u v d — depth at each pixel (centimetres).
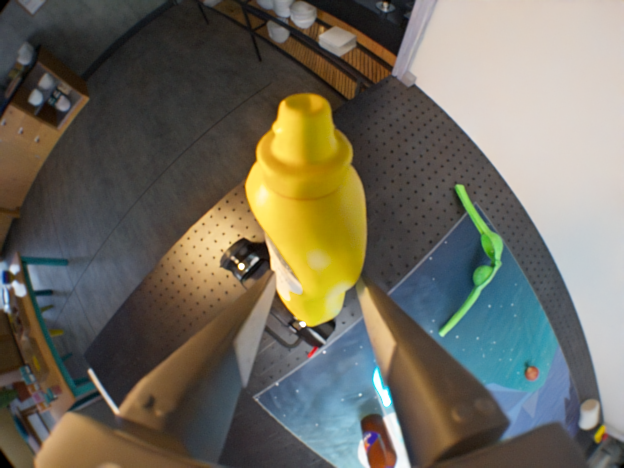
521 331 43.1
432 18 32.2
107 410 93.3
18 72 72.7
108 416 90.3
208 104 145.8
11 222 146.0
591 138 20.9
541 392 39.8
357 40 86.1
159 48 159.7
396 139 50.0
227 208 49.1
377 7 48.9
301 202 9.7
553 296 43.7
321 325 39.4
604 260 28.1
